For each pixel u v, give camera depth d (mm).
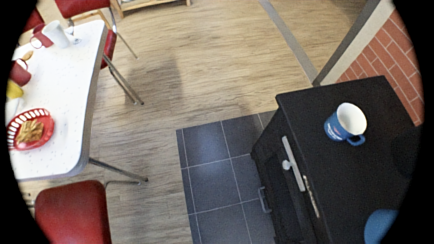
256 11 1997
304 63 1601
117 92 1465
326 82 1305
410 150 367
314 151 452
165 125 1320
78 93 565
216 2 2090
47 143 477
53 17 2162
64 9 996
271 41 1743
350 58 1016
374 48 798
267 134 736
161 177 1144
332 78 1229
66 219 590
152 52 1679
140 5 1901
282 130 585
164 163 1188
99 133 1289
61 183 1100
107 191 1092
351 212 374
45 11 2299
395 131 472
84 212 611
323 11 2060
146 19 1947
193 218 1023
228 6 2045
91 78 600
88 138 525
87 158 498
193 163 1183
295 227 733
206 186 1114
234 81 1504
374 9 742
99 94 1459
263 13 1980
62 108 537
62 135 491
